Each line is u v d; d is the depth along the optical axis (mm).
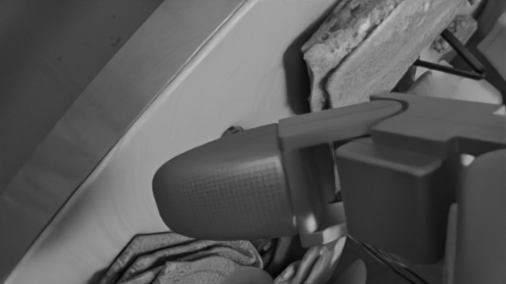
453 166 84
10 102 224
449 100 101
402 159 86
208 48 173
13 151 218
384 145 93
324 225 110
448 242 61
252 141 108
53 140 177
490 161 65
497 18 603
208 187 106
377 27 219
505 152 65
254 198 104
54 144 176
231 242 347
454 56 731
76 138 175
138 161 190
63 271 203
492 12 606
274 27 199
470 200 60
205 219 108
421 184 81
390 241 92
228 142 111
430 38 320
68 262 201
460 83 586
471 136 80
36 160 177
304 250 551
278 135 108
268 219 106
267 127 113
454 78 604
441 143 81
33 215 172
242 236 109
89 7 225
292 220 106
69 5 228
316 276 457
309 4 208
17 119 221
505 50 580
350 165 95
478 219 55
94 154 172
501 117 85
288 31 212
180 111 188
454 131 84
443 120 90
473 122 86
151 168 202
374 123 100
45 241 174
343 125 101
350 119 103
